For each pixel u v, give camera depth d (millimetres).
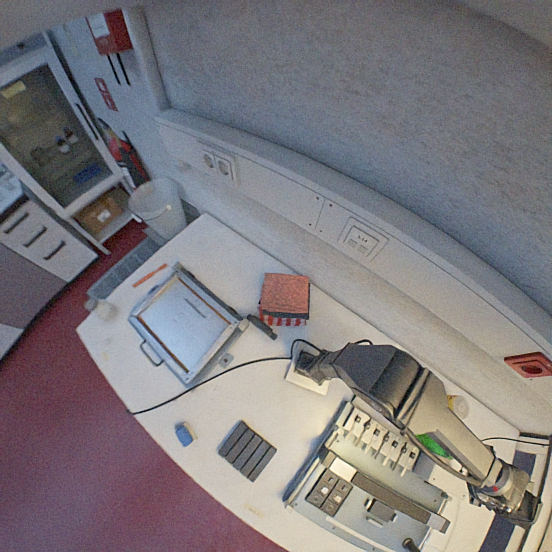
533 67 95
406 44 158
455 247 285
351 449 491
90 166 1293
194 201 922
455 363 531
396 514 389
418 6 120
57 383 1082
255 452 486
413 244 292
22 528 507
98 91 668
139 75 452
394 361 236
